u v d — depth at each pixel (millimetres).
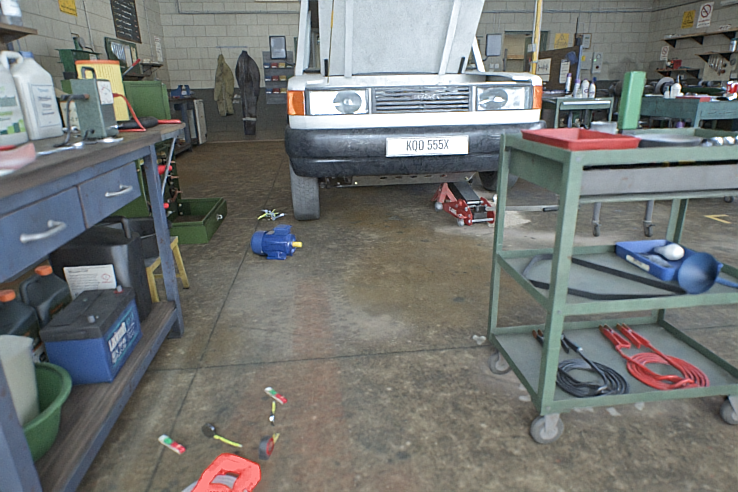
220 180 5580
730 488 1248
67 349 1431
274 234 2972
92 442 1264
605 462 1342
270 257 2980
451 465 1342
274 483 1293
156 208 1926
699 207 3985
